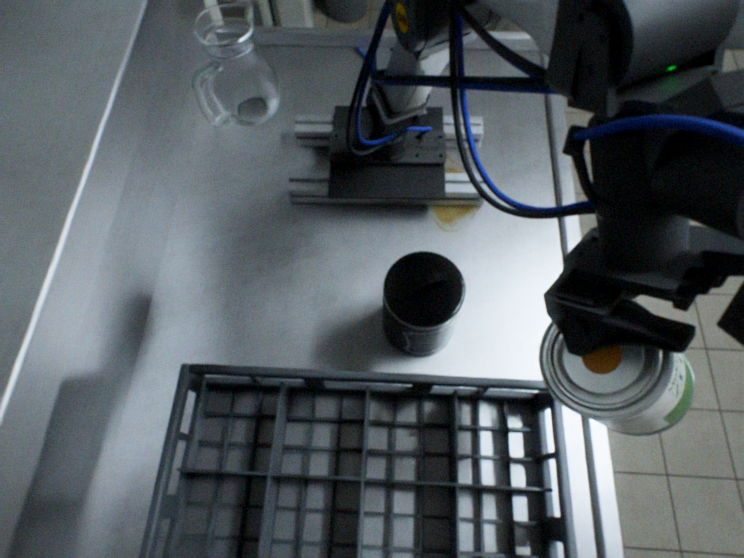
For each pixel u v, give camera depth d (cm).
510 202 42.8
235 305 79.3
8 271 20.9
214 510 66.0
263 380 71.2
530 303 78.5
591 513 66.2
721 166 24.4
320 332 77.2
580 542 64.9
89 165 23.1
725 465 149.2
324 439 70.6
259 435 71.0
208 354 76.1
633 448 151.6
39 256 21.1
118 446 70.8
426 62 53.2
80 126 24.0
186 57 89.3
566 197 85.1
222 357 75.8
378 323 77.6
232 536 65.8
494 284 80.0
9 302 20.3
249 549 65.2
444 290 63.7
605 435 69.1
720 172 24.4
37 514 55.8
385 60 100.5
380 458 69.5
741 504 145.0
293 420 71.8
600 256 37.2
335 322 77.8
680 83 27.7
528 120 93.6
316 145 91.6
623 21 25.2
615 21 25.8
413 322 62.1
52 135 23.8
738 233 24.7
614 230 33.7
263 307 79.1
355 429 71.1
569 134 32.5
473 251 82.5
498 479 68.1
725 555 139.7
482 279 80.4
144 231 76.8
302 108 95.8
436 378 63.9
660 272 33.9
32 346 19.9
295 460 69.6
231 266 82.1
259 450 70.2
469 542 65.1
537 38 32.2
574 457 69.1
